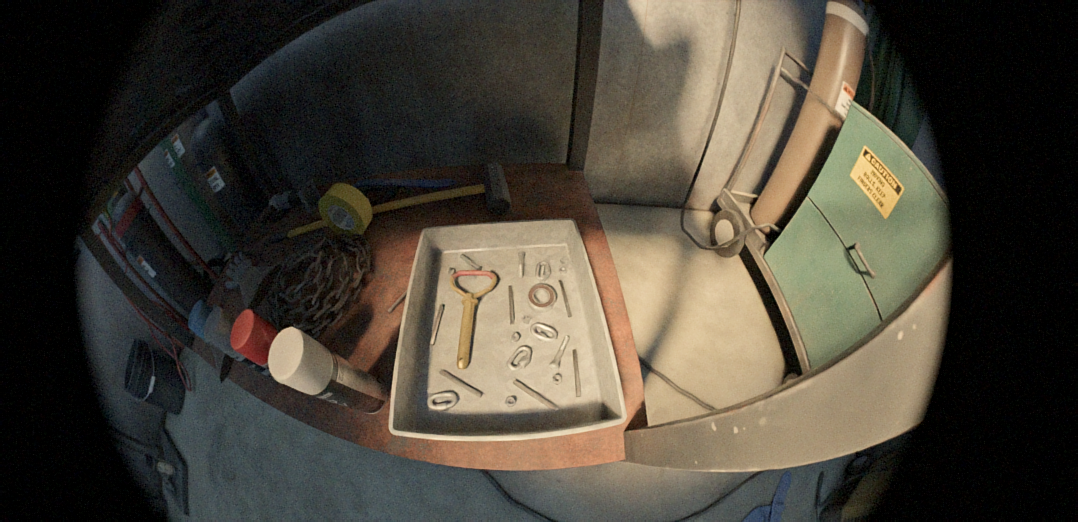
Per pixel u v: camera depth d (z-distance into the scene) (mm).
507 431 298
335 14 312
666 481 366
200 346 307
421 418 307
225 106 366
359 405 265
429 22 474
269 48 304
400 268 494
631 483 383
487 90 659
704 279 738
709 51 451
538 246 517
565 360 365
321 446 417
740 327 602
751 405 92
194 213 611
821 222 317
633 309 686
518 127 760
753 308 638
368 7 396
